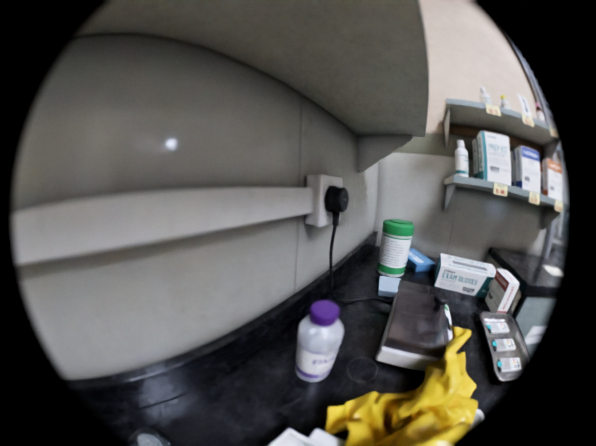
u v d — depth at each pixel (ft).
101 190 0.262
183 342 0.470
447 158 1.614
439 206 1.791
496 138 0.749
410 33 0.222
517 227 0.836
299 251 0.978
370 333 0.843
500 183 0.787
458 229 1.603
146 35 0.198
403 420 0.198
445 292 1.064
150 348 0.357
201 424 0.250
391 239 1.490
